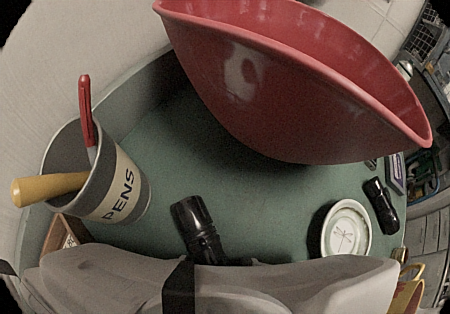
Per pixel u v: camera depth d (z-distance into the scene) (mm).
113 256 69
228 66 52
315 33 180
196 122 201
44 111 69
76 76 88
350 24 420
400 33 237
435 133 379
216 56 51
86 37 70
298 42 204
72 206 56
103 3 57
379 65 124
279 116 63
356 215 159
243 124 92
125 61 135
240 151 191
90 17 57
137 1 86
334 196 181
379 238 159
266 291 57
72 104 101
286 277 68
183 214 127
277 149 102
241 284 63
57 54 52
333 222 157
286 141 82
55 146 72
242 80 55
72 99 98
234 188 172
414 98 77
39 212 73
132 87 148
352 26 422
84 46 75
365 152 61
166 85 200
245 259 130
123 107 152
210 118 206
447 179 462
